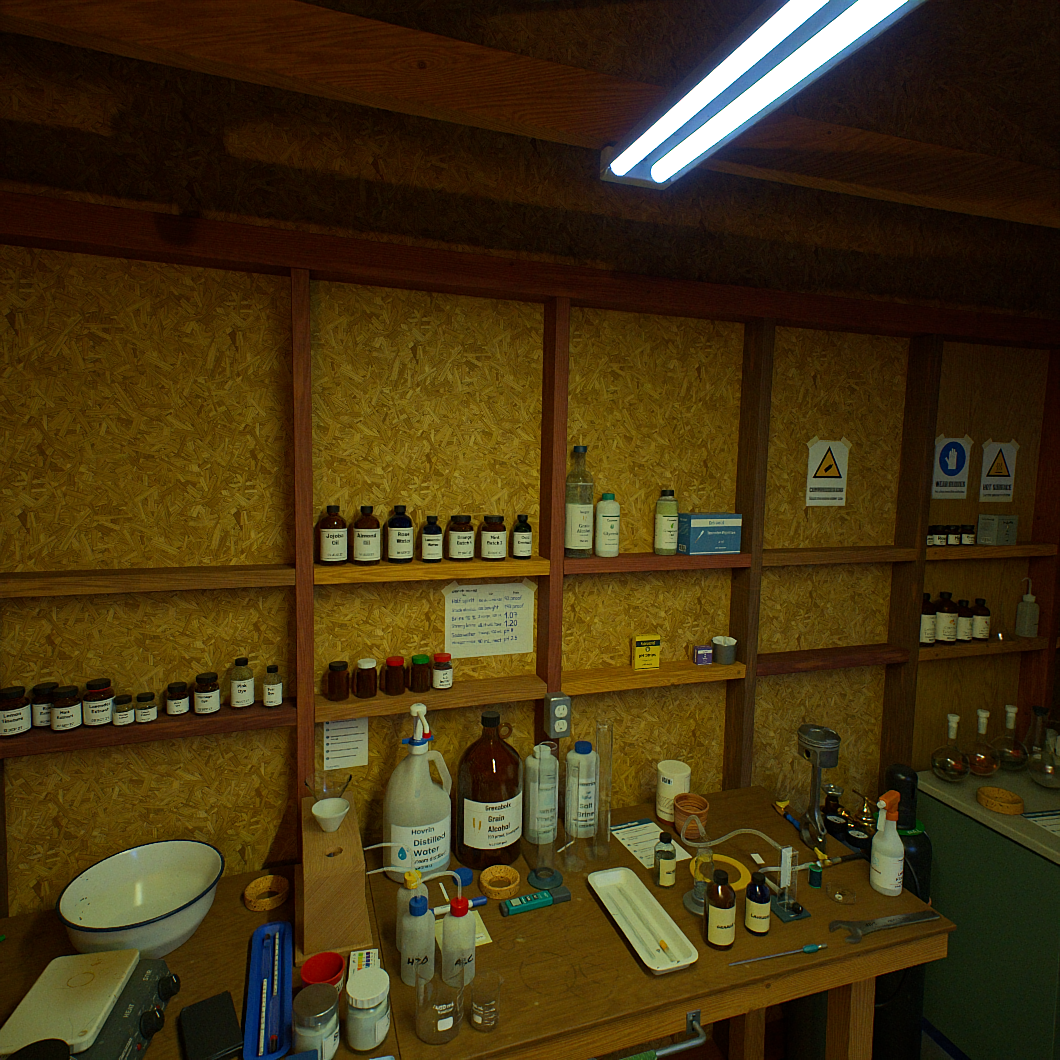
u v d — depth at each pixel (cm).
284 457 158.3
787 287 199.2
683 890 152.3
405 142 160.5
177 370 149.5
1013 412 233.7
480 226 168.1
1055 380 234.4
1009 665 245.1
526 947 133.8
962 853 204.7
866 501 216.8
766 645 209.4
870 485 216.6
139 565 150.7
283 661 162.7
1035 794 209.6
